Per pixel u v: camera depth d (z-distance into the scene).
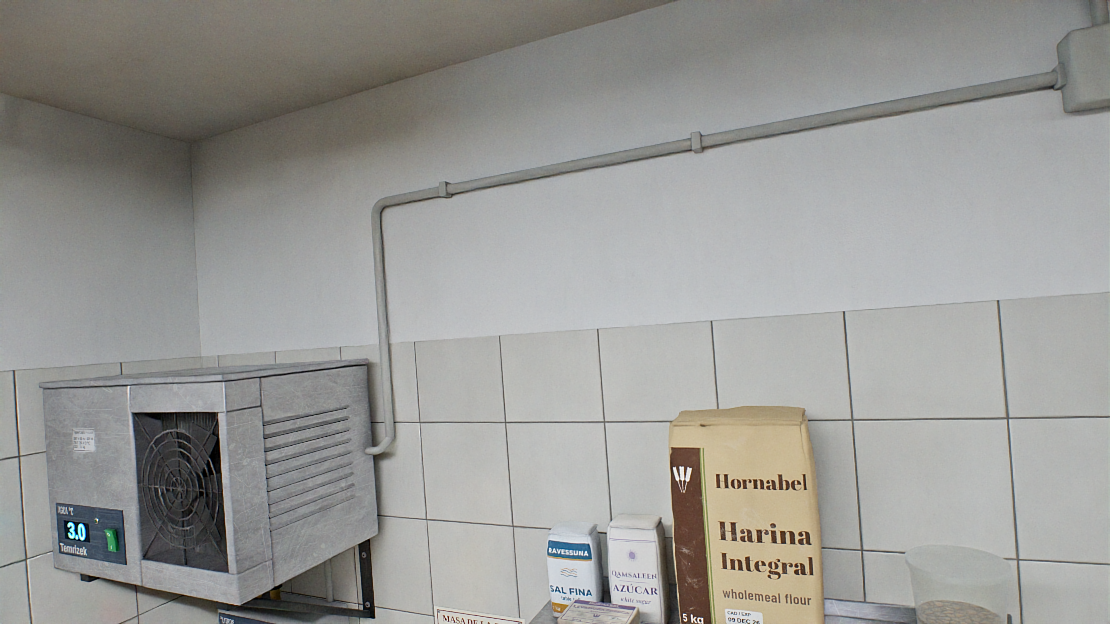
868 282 0.895
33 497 1.141
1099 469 0.782
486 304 1.161
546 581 1.115
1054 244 0.801
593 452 1.075
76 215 1.252
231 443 0.934
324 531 1.096
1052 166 0.801
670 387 1.018
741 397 0.971
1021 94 0.814
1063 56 0.774
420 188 1.221
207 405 0.945
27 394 1.146
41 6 0.874
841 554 0.912
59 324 1.208
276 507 1.002
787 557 0.797
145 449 1.047
